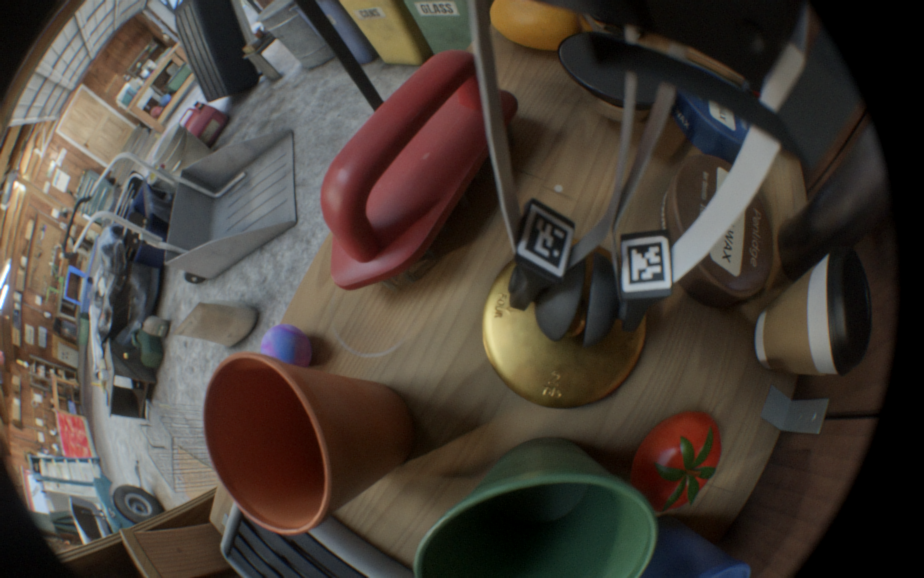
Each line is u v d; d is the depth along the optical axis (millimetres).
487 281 191
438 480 165
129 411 1162
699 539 61
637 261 93
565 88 214
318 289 225
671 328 148
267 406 142
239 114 1761
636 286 92
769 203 131
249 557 153
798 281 74
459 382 179
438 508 159
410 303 201
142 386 1247
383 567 136
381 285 211
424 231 171
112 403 1045
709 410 123
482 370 178
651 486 97
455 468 165
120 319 1254
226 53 1420
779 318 88
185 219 1222
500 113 70
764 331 105
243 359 111
